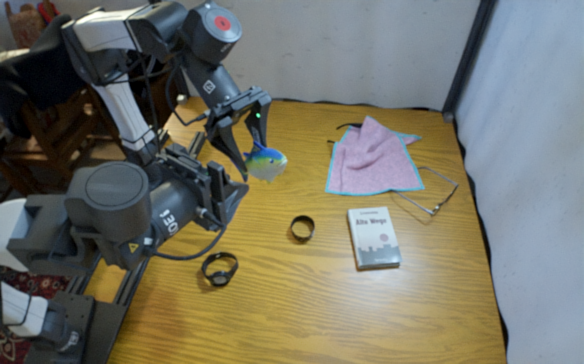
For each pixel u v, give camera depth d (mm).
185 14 446
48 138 1451
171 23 429
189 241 794
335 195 877
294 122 1089
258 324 659
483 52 871
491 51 822
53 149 1484
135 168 281
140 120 724
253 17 952
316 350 623
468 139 964
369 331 644
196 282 723
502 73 764
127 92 661
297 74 1091
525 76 640
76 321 616
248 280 724
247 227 817
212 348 628
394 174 919
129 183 269
